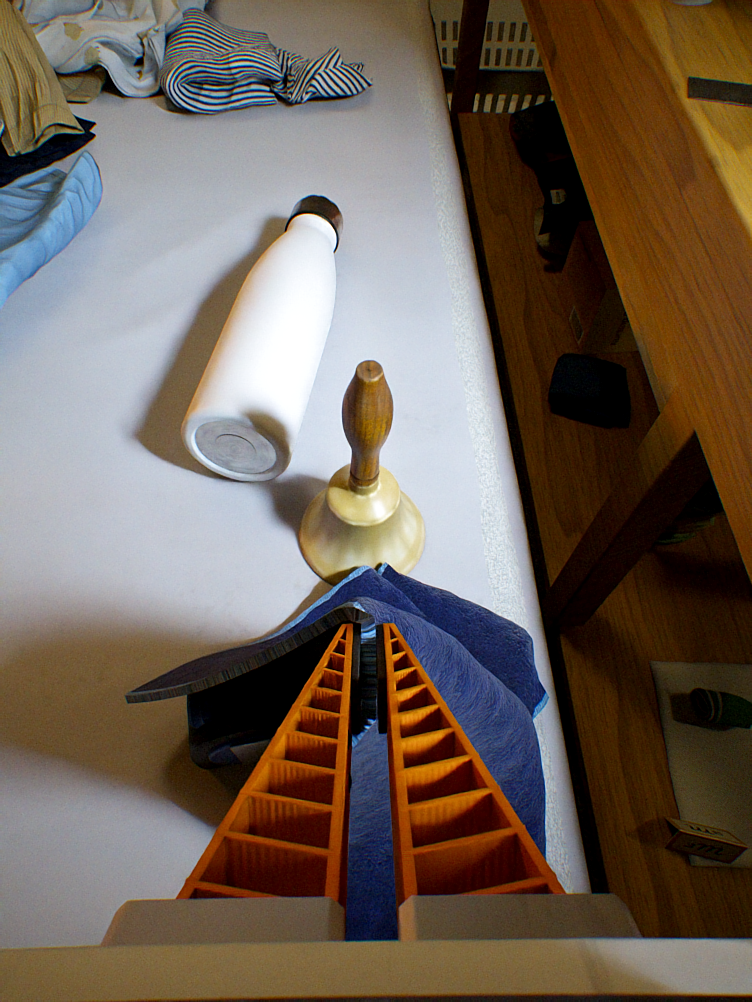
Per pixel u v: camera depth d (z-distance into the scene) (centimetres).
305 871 9.0
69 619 40.1
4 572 41.6
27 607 40.4
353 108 69.6
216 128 67.2
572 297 98.5
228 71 65.0
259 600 40.9
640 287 54.7
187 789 35.3
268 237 58.6
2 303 49.3
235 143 65.9
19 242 50.8
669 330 44.9
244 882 9.3
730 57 44.7
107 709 37.4
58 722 36.9
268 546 42.8
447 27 163.0
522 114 117.6
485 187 118.3
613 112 53.1
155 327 52.7
